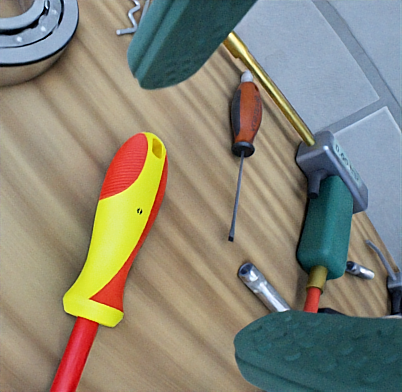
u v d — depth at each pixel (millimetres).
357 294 237
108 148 175
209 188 202
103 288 108
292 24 319
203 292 155
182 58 69
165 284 147
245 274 168
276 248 207
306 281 206
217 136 236
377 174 318
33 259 121
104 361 109
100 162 167
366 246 296
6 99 155
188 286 153
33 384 90
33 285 115
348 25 284
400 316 214
